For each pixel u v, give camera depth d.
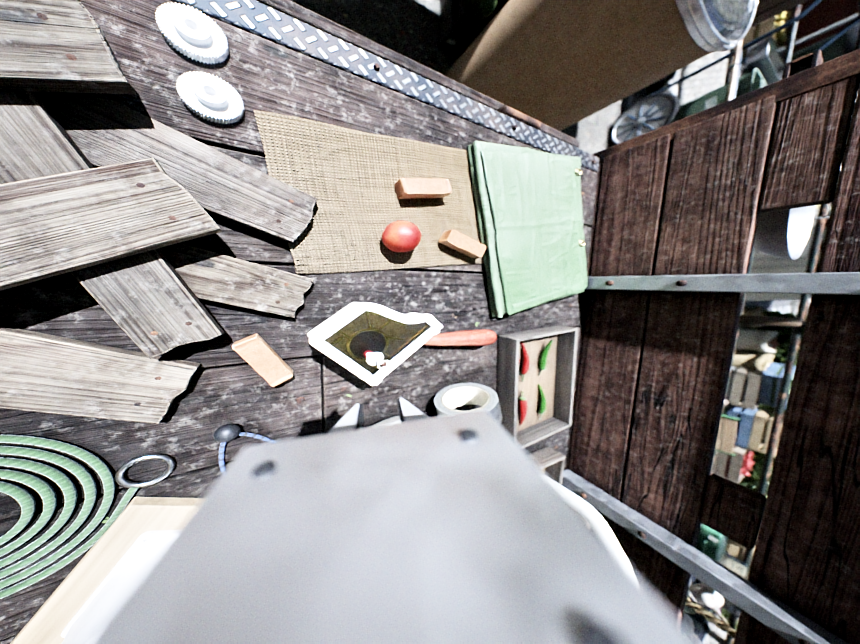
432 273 0.448
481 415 0.096
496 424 0.090
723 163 0.471
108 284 0.239
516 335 0.534
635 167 0.581
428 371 0.470
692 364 0.517
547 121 1.038
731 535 0.484
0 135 0.200
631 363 0.604
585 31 0.733
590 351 0.681
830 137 0.383
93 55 0.205
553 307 0.623
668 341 0.547
